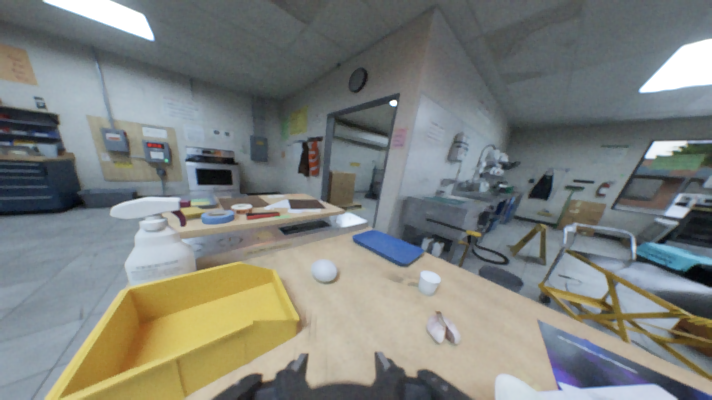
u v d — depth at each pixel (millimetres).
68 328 931
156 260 326
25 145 2283
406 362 282
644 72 1910
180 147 3340
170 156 3279
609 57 1741
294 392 80
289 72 2653
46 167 2169
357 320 350
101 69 2567
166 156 3183
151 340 274
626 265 1167
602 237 3681
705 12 1236
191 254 368
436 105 1809
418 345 311
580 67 1926
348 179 3690
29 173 2086
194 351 207
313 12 1547
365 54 1977
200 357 214
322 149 2867
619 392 267
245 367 255
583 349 333
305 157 3169
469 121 2490
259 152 4139
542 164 4261
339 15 1552
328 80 2565
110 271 1370
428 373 106
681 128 2995
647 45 1557
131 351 257
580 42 1595
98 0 1649
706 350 1137
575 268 2167
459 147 2296
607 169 3581
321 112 2787
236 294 380
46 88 2352
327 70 2493
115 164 2898
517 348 323
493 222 3093
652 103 2544
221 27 1839
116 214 289
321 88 2726
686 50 1579
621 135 3427
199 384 224
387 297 420
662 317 835
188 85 3162
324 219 828
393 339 318
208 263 455
